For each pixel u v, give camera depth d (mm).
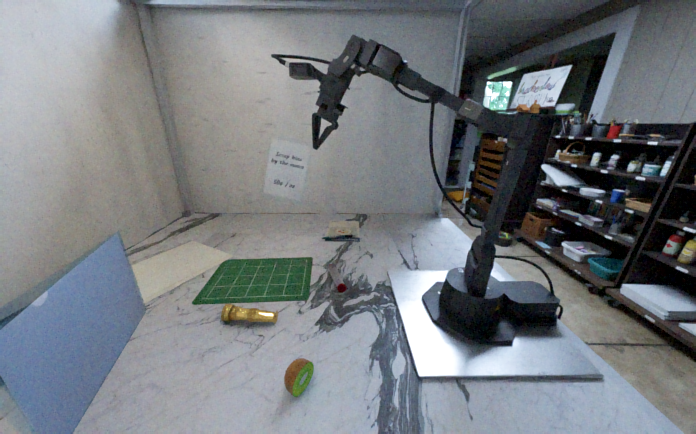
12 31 593
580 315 1813
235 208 1255
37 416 319
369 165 1187
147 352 499
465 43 981
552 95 2532
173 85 1063
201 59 1027
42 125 652
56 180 682
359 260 839
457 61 1003
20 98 605
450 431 375
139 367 468
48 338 344
